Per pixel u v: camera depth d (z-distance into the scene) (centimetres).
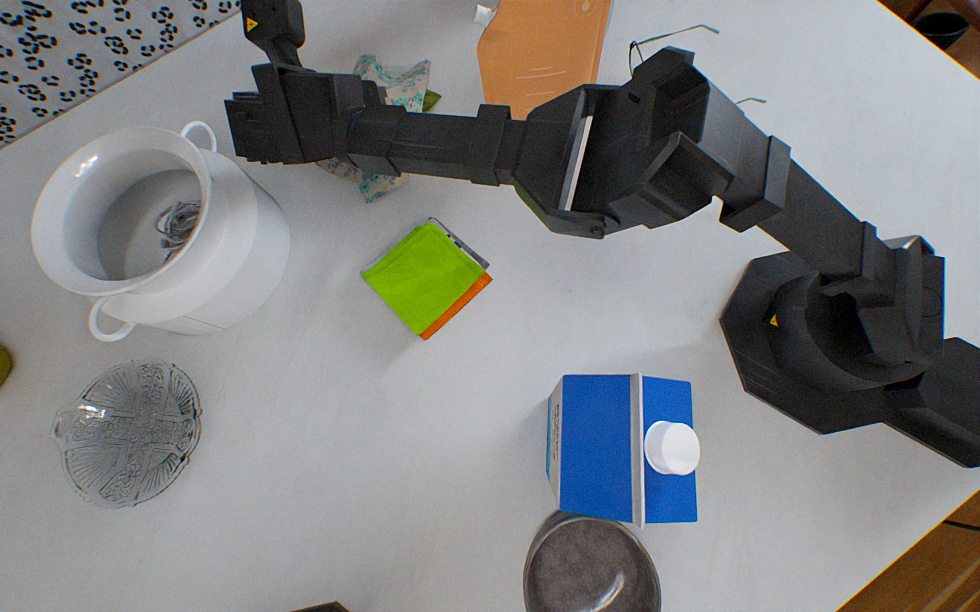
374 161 33.4
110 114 65.5
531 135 29.9
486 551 46.8
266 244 52.4
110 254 55.7
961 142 55.4
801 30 61.4
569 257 54.9
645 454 25.6
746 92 59.3
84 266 47.1
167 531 49.5
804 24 61.6
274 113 34.0
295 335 54.5
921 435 46.1
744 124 25.6
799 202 28.0
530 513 47.5
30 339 56.8
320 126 33.6
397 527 48.0
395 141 33.0
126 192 55.7
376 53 65.2
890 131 56.4
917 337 34.6
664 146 22.6
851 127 57.0
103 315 57.0
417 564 46.9
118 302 48.6
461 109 61.6
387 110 33.7
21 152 64.8
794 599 43.9
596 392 27.3
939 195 53.8
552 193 28.4
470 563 46.6
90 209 50.1
